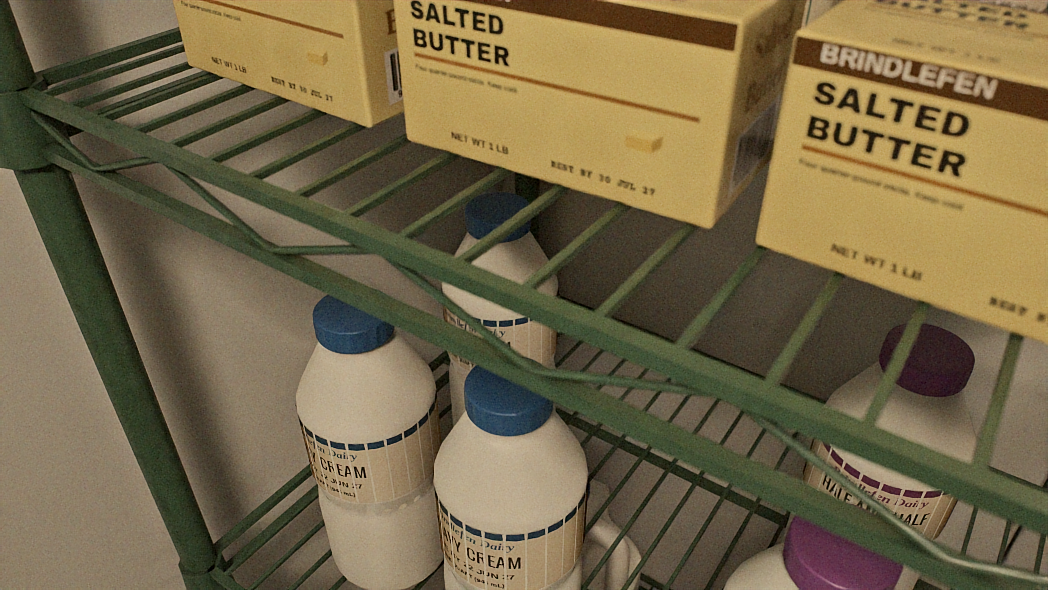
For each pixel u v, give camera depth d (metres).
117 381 0.451
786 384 0.754
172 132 0.495
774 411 0.187
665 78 0.229
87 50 0.433
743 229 0.697
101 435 0.526
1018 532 0.690
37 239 0.446
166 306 0.535
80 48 0.430
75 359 0.491
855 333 0.683
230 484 0.646
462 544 0.421
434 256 0.237
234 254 0.569
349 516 0.500
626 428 0.221
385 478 0.474
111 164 0.333
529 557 0.415
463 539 0.417
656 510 0.963
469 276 0.228
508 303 0.224
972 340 0.624
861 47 0.194
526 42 0.249
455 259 0.235
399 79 0.313
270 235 0.592
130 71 0.458
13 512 0.490
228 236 0.299
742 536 0.896
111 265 0.490
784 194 0.226
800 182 0.221
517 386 0.396
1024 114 0.178
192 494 0.530
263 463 0.671
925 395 0.409
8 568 0.500
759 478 0.201
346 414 0.449
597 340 0.210
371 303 0.264
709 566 0.957
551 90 0.253
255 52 0.332
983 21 0.208
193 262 0.542
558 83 0.250
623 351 0.206
